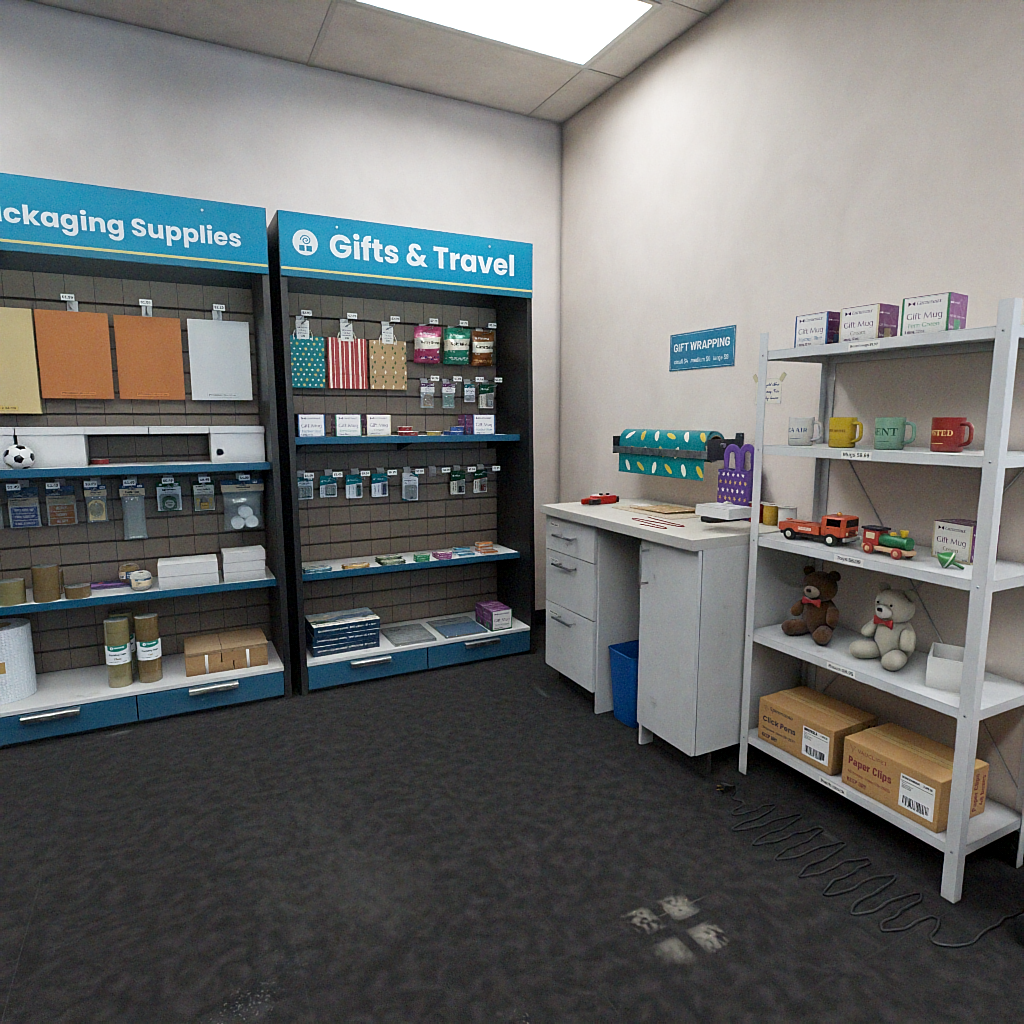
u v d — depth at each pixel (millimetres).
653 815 2233
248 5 2790
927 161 2094
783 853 2035
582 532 2961
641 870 1962
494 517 4020
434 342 3586
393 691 3245
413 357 3669
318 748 2687
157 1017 1483
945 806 1875
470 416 3602
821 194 2433
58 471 2713
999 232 1929
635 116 3328
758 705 2545
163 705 2918
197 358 3135
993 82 1917
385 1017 1482
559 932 1726
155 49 2977
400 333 3620
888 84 2188
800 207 2515
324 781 2443
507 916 1782
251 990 1552
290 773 2498
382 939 1704
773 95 2590
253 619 3456
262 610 3471
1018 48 1857
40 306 2887
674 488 3251
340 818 2218
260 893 1869
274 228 3004
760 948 1674
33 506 2931
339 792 2372
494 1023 1467
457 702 3119
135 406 3096
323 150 3347
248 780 2450
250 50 3132
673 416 3223
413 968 1614
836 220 2386
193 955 1653
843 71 2325
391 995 1539
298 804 2298
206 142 3112
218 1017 1483
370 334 3547
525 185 3866
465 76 3373
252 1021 1473
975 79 1958
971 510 2046
